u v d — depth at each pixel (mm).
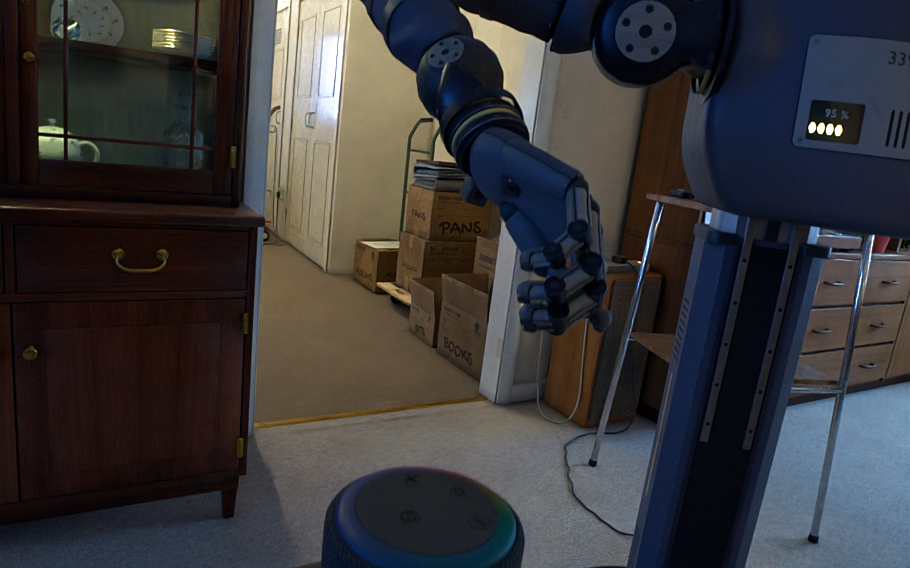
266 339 2877
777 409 856
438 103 468
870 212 609
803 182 619
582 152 2378
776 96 624
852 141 601
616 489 1919
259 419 2094
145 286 1301
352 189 4264
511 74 3613
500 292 2421
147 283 1302
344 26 4018
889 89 592
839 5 600
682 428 887
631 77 649
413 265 3525
